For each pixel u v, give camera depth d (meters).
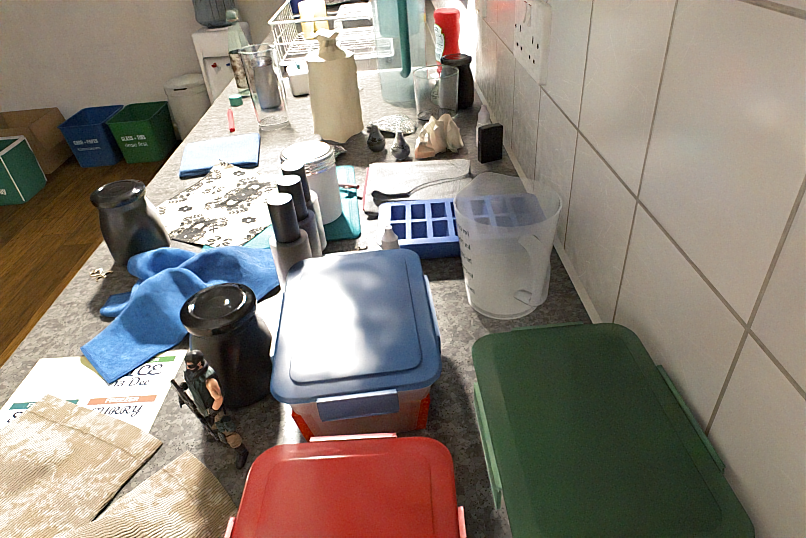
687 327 0.351
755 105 0.266
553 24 0.584
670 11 0.339
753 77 0.266
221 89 2.891
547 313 0.537
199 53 2.754
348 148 0.929
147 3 3.158
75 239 2.588
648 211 0.394
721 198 0.302
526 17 0.660
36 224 2.748
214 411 0.376
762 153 0.264
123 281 0.639
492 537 0.356
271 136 1.005
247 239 0.689
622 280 0.453
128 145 3.256
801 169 0.239
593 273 0.523
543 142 0.665
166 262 0.619
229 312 0.423
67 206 2.897
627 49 0.406
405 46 0.989
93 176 3.212
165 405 0.472
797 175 0.242
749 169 0.275
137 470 0.419
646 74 0.379
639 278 0.419
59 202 2.946
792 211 0.247
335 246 0.669
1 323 2.078
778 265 0.260
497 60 0.914
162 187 0.852
